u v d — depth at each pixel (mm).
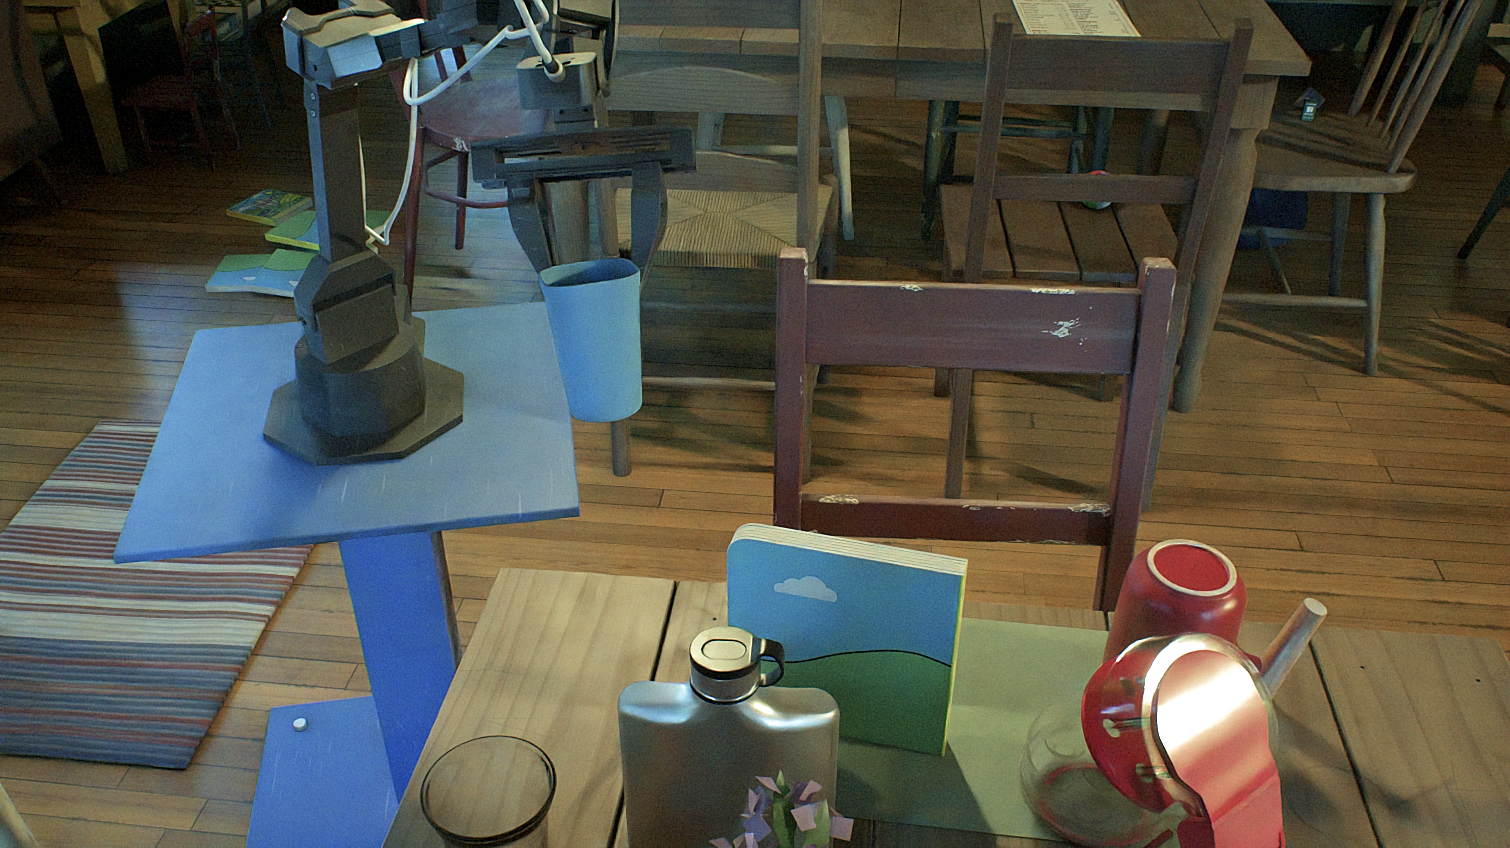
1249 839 766
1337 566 2257
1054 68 1929
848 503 1341
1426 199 3571
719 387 2367
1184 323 2980
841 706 913
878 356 1271
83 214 3474
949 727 936
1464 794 885
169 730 1921
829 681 903
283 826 1771
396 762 1625
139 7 4221
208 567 2241
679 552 2287
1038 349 1259
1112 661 815
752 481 2464
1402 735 930
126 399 2703
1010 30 1884
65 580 2211
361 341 1342
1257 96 2276
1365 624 2133
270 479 1295
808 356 1276
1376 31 4622
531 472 1305
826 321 1259
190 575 2223
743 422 2633
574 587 1064
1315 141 2715
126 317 2997
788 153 3427
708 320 2988
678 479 2469
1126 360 1259
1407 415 2659
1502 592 2199
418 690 1567
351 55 1054
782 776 694
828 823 636
